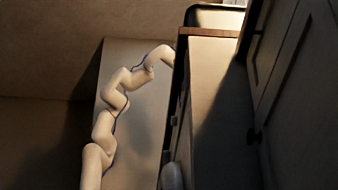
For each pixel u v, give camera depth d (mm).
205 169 914
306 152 687
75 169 3386
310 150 671
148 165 2562
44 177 3318
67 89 3724
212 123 994
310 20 699
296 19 750
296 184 718
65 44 3321
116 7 3042
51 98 3823
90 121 3698
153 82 2987
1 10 3074
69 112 3745
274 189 822
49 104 3786
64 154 3468
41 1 3009
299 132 725
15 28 3204
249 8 999
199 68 1104
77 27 3188
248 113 1019
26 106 3754
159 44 3231
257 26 1014
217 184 892
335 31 588
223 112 1017
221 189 884
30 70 3552
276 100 857
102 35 3244
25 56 3429
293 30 764
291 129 766
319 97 651
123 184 2469
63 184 3292
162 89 2952
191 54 1134
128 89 2210
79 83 3661
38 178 3308
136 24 3157
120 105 2178
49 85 3690
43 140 3540
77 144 3539
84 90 3729
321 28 638
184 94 1137
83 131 3627
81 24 3166
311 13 681
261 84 955
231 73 1099
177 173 1077
